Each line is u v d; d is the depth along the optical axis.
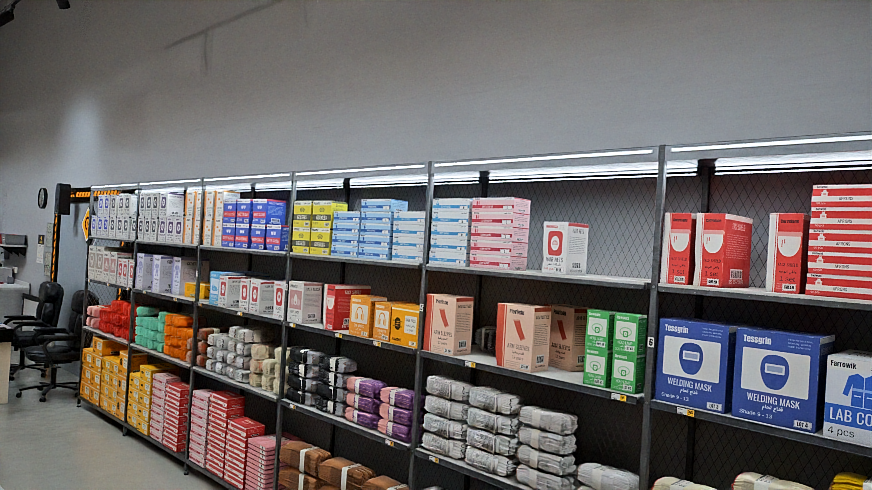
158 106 6.598
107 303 6.675
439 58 3.849
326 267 4.527
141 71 6.939
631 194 2.959
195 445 4.783
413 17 4.021
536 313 2.764
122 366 5.788
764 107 2.580
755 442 2.550
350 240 3.636
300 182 4.517
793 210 2.492
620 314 2.484
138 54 7.016
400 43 4.094
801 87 2.491
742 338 2.167
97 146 7.763
